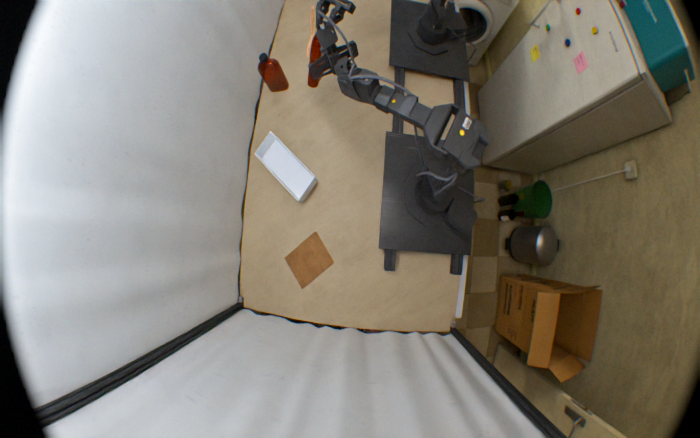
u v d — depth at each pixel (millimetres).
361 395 480
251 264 884
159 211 427
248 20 699
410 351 721
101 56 172
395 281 881
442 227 847
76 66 115
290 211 897
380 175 906
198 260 601
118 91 244
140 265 357
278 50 945
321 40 506
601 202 889
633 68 282
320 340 743
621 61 335
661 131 341
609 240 803
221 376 420
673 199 288
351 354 666
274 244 889
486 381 512
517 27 1179
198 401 312
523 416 332
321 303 875
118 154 276
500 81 1301
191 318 547
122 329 274
